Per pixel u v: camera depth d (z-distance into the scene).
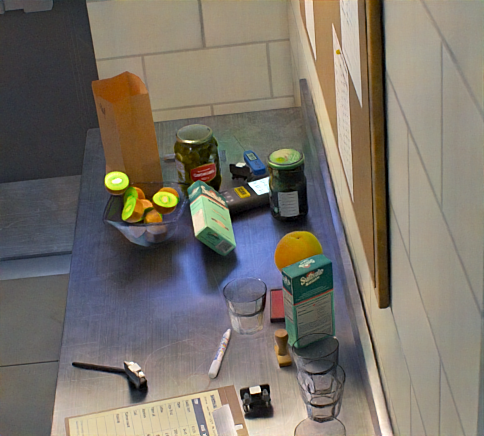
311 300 2.130
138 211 2.441
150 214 2.492
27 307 3.920
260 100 3.763
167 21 3.597
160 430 2.015
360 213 1.841
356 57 1.656
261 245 2.498
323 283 2.128
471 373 1.137
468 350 1.141
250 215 2.607
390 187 1.607
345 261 2.278
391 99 1.503
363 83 1.611
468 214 1.072
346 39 1.764
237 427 2.010
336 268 2.398
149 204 2.500
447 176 1.160
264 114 3.029
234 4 3.581
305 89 2.955
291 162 2.490
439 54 1.130
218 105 3.764
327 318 2.172
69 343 2.259
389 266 1.712
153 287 2.399
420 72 1.254
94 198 2.734
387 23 1.463
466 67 1.009
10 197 4.017
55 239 4.120
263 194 2.625
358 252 2.162
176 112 3.768
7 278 4.081
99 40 3.617
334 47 1.963
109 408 2.083
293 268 2.106
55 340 3.748
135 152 2.643
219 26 3.617
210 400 2.073
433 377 1.389
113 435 2.014
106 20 3.583
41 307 3.913
